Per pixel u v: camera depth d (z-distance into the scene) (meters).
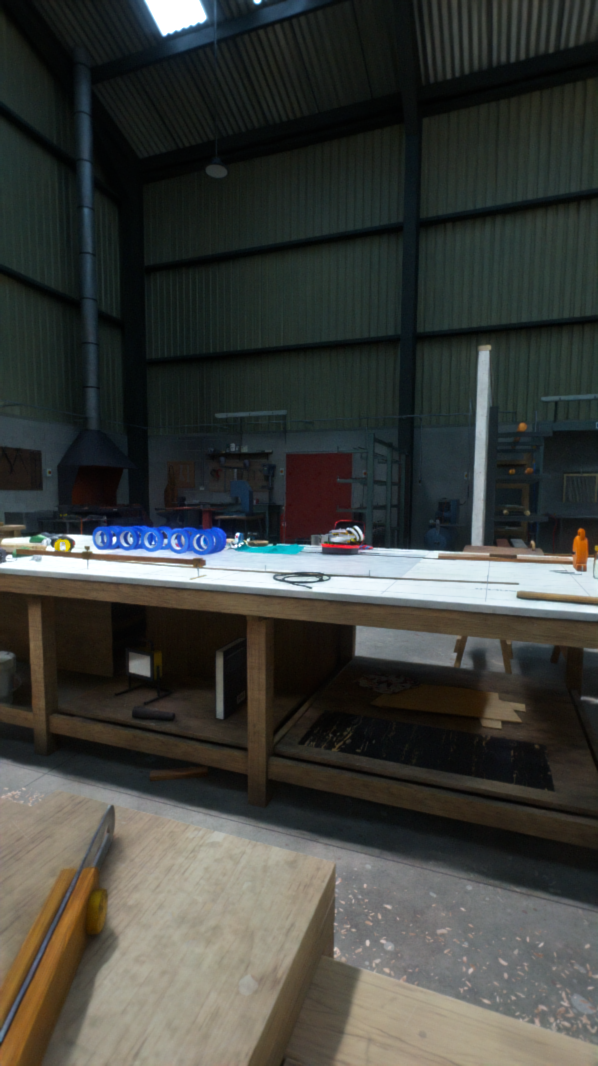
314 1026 0.240
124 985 0.221
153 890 0.274
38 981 0.197
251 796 1.849
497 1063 0.225
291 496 8.783
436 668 2.761
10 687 2.703
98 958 0.234
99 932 0.242
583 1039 1.064
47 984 0.197
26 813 0.339
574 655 2.514
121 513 11.417
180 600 1.820
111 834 0.311
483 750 1.878
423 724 2.088
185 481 11.624
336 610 1.623
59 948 0.212
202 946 0.241
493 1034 0.238
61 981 0.209
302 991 0.248
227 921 0.255
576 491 8.602
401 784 1.688
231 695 2.165
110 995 0.217
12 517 8.574
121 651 3.032
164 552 2.627
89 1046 0.197
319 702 2.300
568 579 1.903
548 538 8.850
